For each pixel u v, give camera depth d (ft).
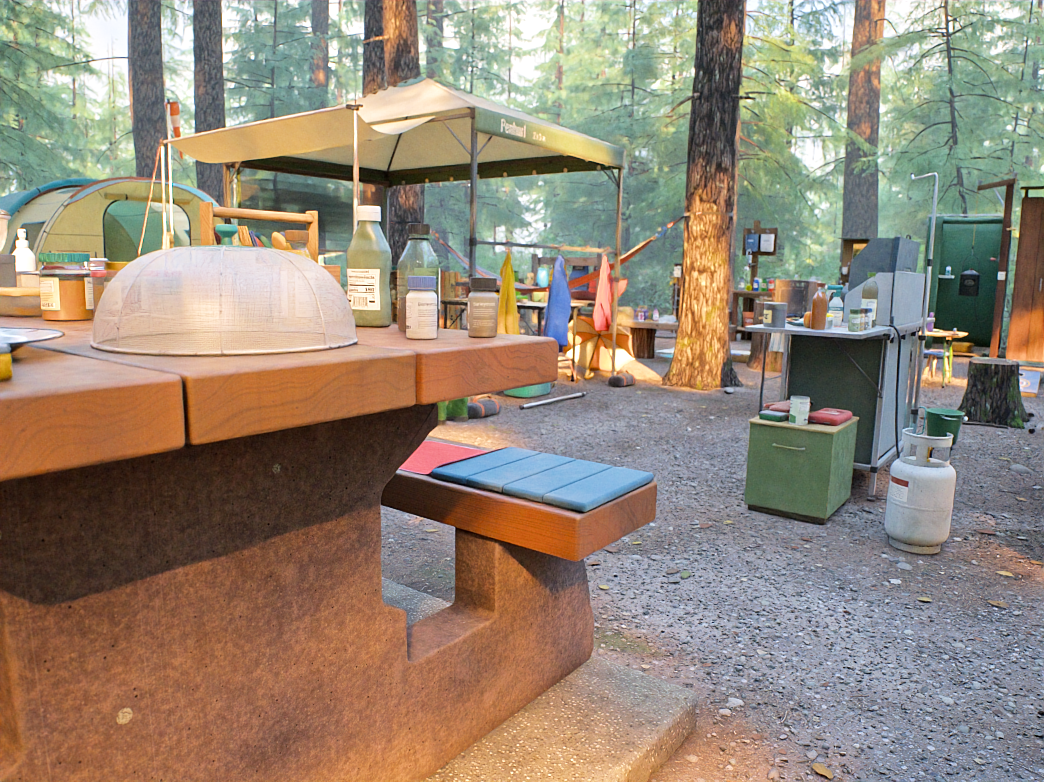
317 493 3.527
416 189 29.262
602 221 67.118
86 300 4.363
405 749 4.226
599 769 4.537
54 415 1.957
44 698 2.610
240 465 3.176
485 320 3.668
